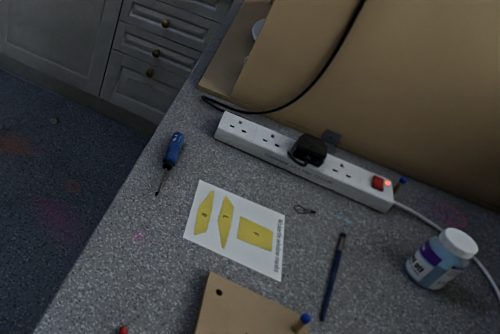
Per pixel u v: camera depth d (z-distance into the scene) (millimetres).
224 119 860
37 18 2094
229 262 640
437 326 613
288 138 845
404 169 857
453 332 609
